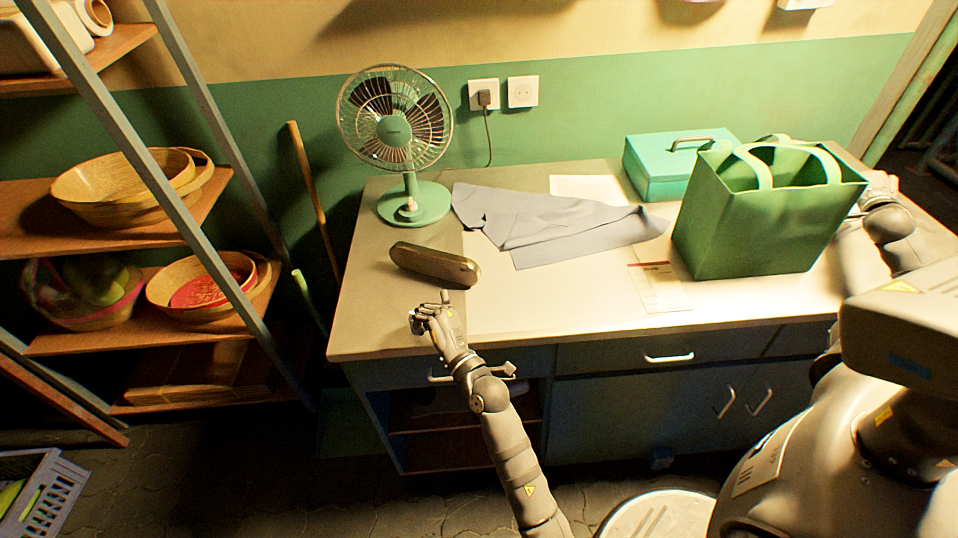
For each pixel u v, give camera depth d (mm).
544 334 889
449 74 1172
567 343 933
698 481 1420
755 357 1029
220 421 1649
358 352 881
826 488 421
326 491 1452
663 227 1105
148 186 926
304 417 1644
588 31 1122
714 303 926
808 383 1124
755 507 478
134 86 1139
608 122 1304
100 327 1333
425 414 1262
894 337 333
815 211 843
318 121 1239
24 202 1184
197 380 1559
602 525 1116
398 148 1071
